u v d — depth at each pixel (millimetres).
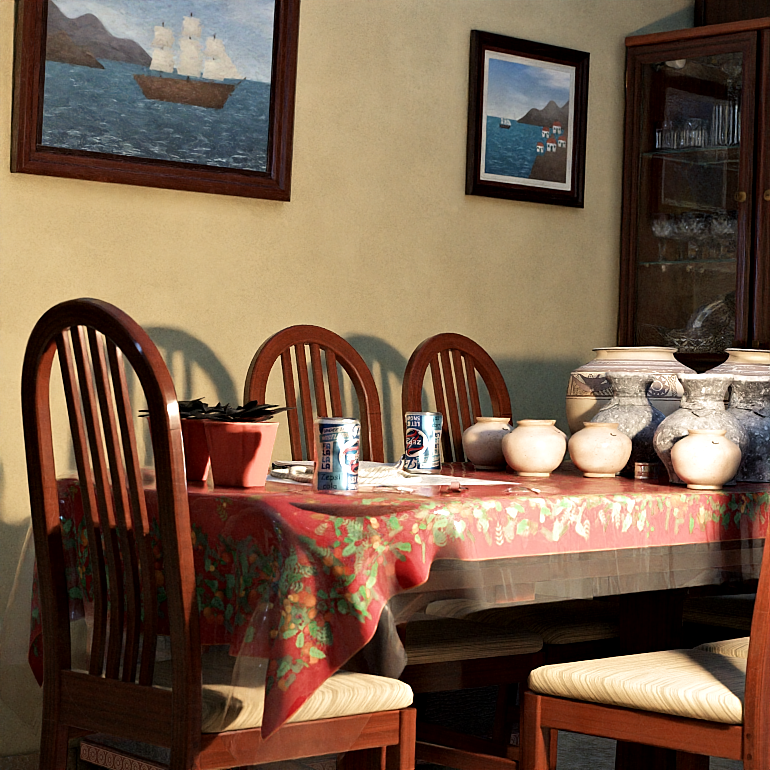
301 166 4556
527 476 3404
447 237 4888
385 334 4752
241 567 2594
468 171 4915
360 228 4687
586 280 5251
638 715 2866
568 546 2757
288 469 3234
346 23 4640
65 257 4118
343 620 2527
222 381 4412
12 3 4015
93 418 2627
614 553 2920
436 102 4850
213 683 2599
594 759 4584
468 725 4279
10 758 4043
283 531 2542
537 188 5092
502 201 5021
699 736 2798
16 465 4048
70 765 4145
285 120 4474
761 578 2725
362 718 2760
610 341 5324
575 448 3436
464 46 4912
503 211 5024
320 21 4585
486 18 4964
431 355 3963
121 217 4213
